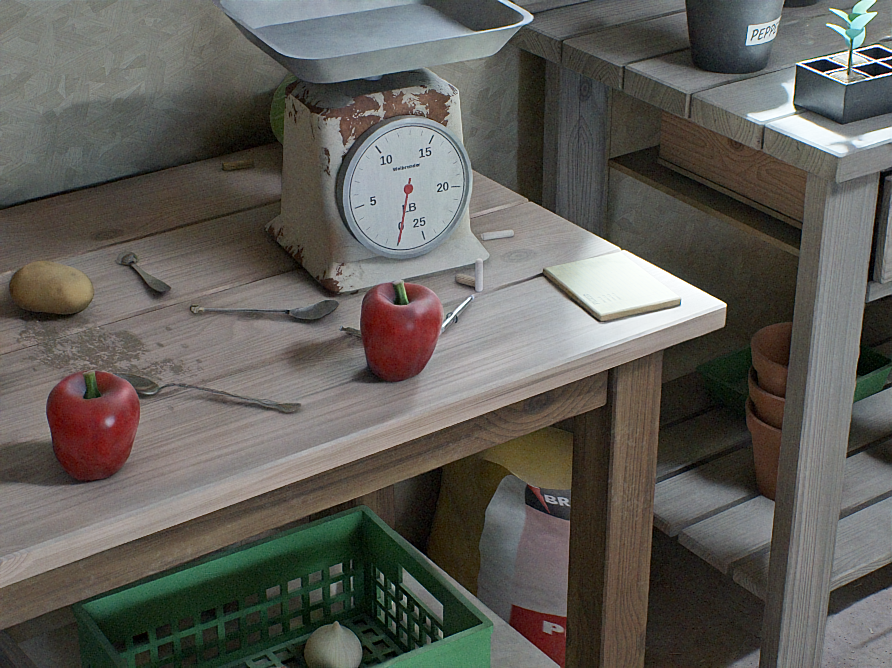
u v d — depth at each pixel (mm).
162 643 2241
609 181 2751
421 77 1957
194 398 1744
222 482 1612
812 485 2301
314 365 1803
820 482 2308
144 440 1674
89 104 2183
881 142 2072
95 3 2137
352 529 2337
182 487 1602
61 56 2137
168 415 1715
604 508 2011
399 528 2773
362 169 1906
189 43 2232
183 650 2268
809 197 2123
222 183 2224
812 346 2191
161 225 2111
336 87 1929
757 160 2347
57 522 1552
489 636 2122
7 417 1714
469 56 1885
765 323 3104
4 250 2050
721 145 2397
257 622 2320
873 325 3094
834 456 2304
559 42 2411
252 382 1772
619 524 2024
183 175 2247
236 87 2296
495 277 1984
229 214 2144
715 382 2833
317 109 1905
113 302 1930
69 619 2466
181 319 1896
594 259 2004
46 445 1666
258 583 2287
